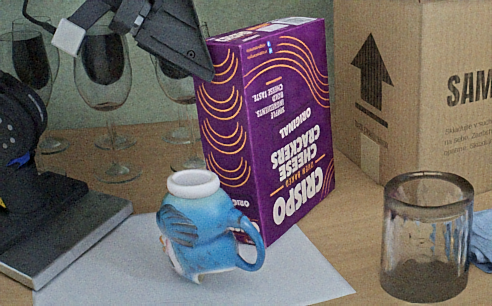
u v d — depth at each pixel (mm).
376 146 675
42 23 457
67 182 560
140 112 855
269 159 528
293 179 569
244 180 512
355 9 704
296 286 461
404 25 602
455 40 595
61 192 533
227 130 511
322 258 511
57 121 791
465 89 611
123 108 841
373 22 664
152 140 788
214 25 894
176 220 410
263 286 457
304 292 452
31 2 753
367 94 691
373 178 689
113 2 469
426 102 588
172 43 484
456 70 601
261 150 516
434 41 582
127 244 499
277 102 541
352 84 728
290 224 564
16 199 455
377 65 662
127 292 417
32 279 375
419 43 579
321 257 513
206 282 454
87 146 739
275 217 535
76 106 804
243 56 495
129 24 444
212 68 496
